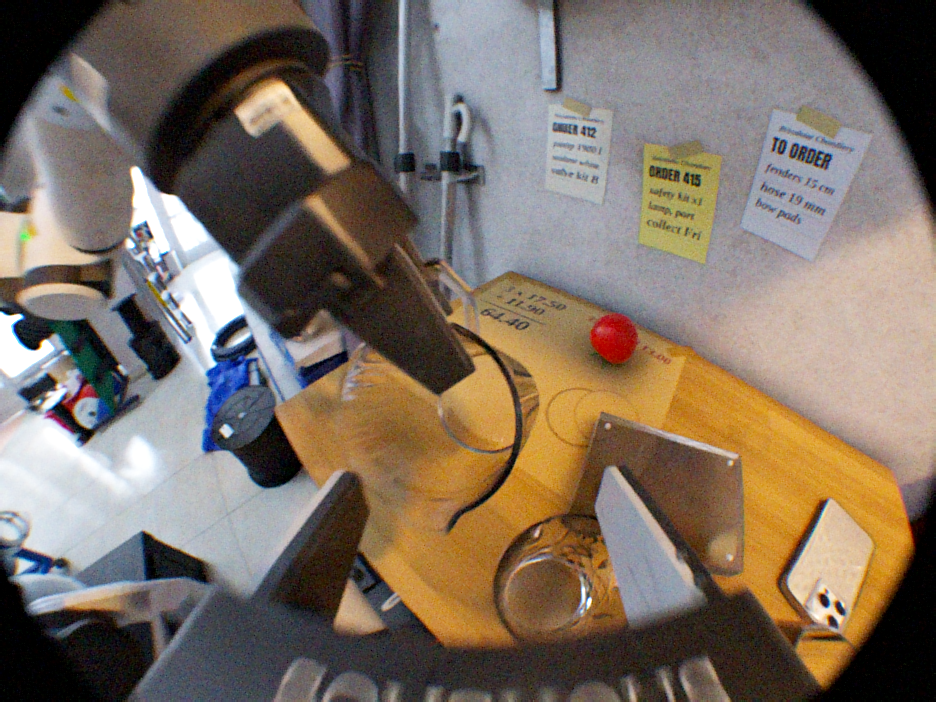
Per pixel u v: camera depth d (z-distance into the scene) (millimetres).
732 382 312
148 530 813
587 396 331
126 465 1071
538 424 310
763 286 250
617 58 229
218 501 988
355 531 84
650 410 303
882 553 95
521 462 278
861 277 143
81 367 1077
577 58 262
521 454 285
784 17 87
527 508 242
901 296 113
